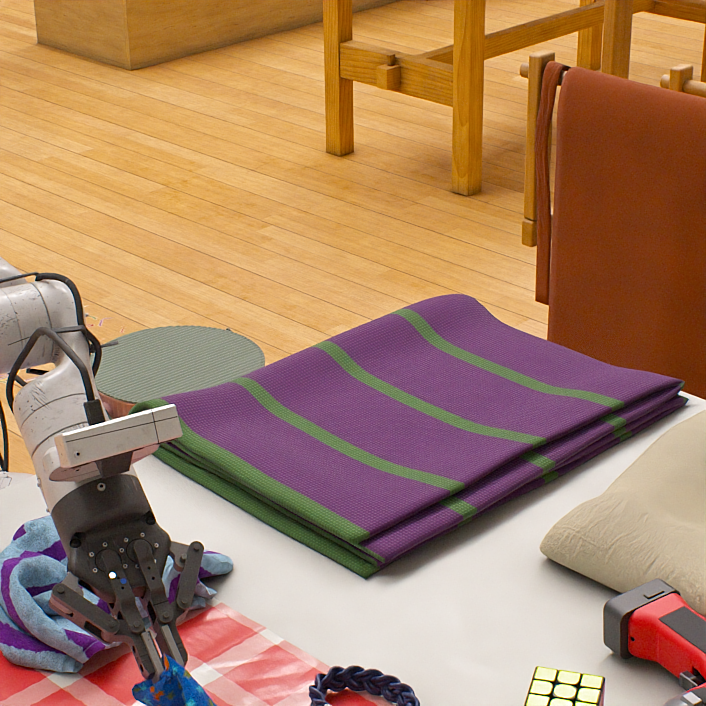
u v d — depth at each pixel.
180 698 1.254
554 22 5.055
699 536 1.510
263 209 4.517
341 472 1.669
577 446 1.712
